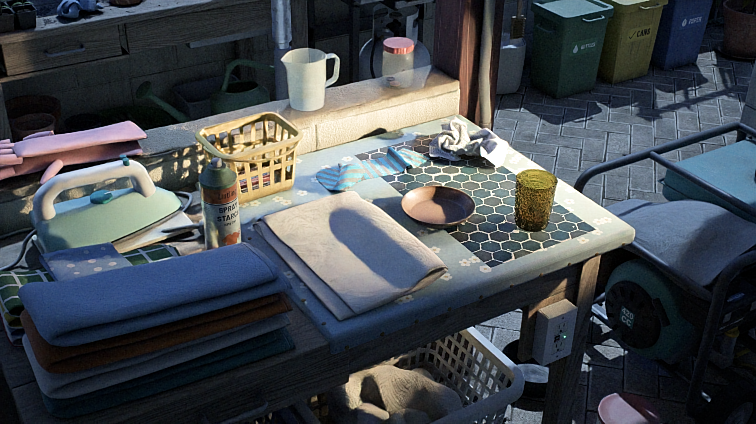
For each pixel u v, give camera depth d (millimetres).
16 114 3374
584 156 3915
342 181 1901
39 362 1298
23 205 1774
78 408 1359
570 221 1825
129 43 3008
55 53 2862
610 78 4554
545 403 2100
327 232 1750
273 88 4011
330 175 1963
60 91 3520
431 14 4270
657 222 2454
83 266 1577
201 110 3586
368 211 1776
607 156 3922
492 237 1771
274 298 1458
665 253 2373
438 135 2060
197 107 3569
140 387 1398
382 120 2141
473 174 1980
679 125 4186
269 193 1880
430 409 2119
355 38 3566
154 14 2975
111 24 2916
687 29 4649
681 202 2529
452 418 1975
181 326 1386
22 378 1428
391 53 2116
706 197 2544
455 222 1767
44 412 1366
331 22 4006
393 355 1693
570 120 4209
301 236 1737
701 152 3969
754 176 2592
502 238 1768
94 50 2957
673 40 4635
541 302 1856
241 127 1907
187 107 3566
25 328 1354
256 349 1475
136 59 3618
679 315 2440
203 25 3115
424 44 4328
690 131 4143
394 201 1880
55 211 1682
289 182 1893
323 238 1732
